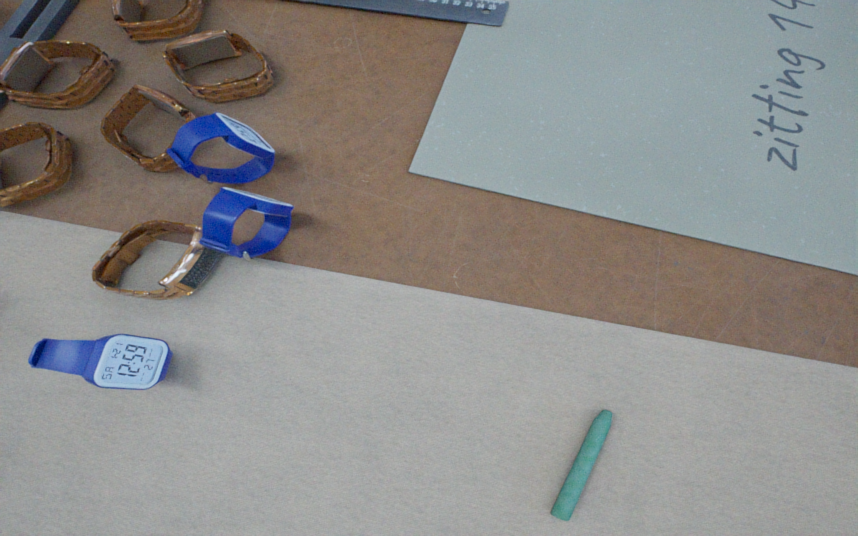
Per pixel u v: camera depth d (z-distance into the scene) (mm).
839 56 409
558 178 376
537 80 408
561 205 368
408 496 303
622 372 326
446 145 389
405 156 389
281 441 316
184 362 335
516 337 336
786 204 364
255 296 351
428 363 331
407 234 366
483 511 299
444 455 311
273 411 323
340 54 426
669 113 394
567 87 405
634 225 363
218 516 302
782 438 309
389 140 394
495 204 372
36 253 367
